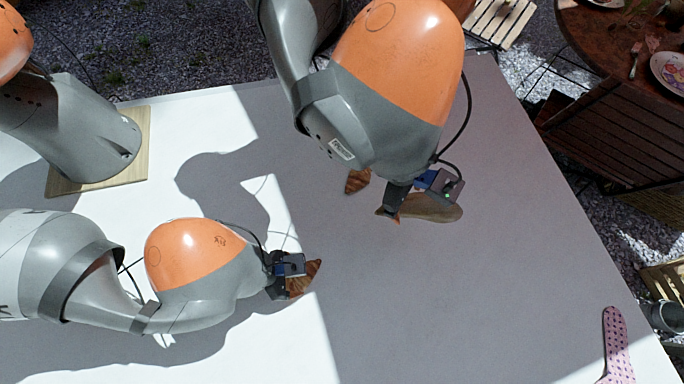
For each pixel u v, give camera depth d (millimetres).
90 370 585
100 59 1868
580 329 656
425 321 650
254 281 459
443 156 827
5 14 450
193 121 839
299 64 259
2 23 442
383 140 246
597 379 616
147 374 587
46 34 1953
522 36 2107
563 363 626
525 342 640
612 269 715
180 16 2065
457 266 702
